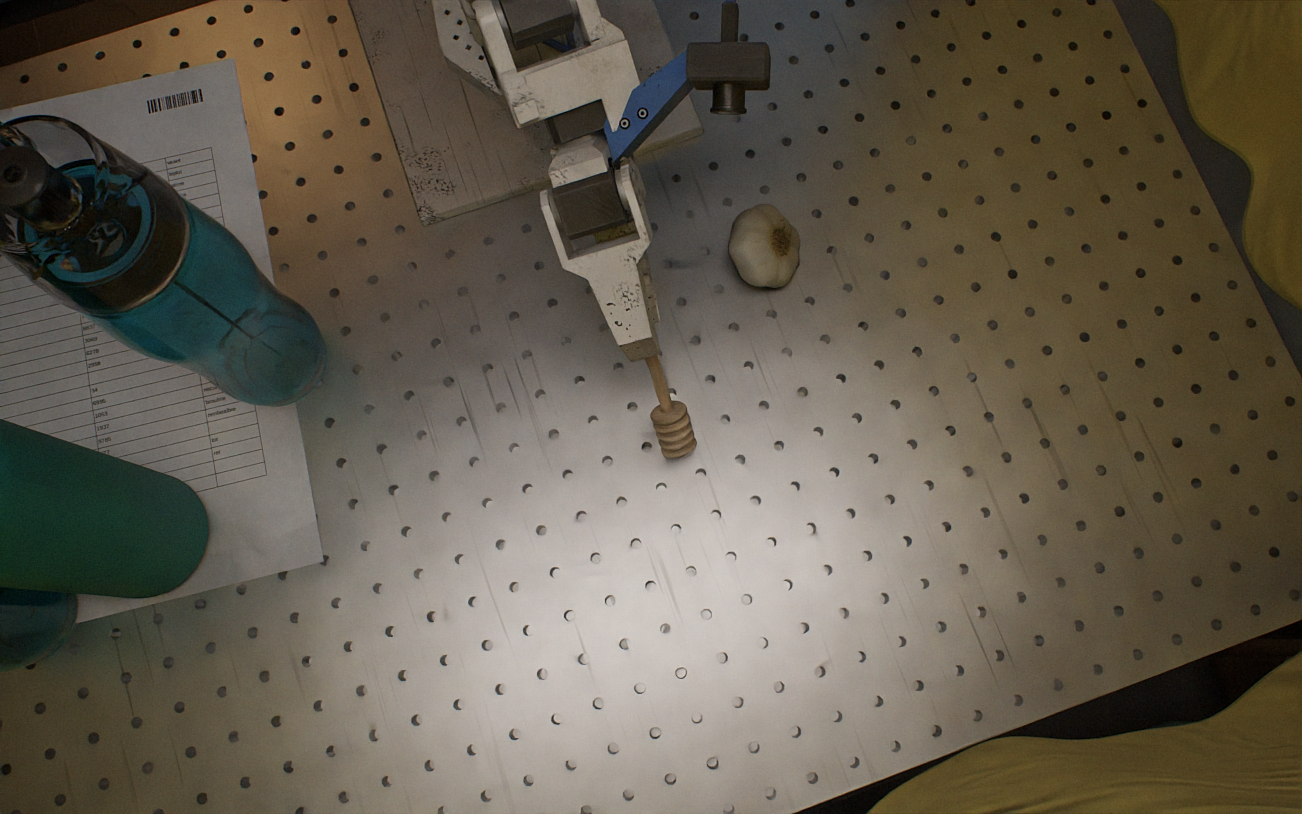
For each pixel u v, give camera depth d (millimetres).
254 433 610
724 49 444
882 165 644
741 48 443
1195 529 595
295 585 591
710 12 667
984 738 572
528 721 575
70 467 463
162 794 568
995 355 618
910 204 638
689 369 617
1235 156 1124
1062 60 658
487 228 637
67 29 670
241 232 637
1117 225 635
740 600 588
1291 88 576
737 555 594
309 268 632
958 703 576
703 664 581
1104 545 594
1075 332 621
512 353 620
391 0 659
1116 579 590
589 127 463
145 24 667
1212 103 628
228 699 578
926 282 628
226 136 650
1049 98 653
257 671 582
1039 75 656
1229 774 415
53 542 451
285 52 663
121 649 584
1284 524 596
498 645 584
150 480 542
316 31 666
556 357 619
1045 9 666
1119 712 1440
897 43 662
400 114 643
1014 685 578
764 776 568
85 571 490
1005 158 645
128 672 582
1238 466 603
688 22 666
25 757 573
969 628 584
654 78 455
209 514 600
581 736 573
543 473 604
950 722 574
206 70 660
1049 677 579
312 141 649
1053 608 586
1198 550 593
